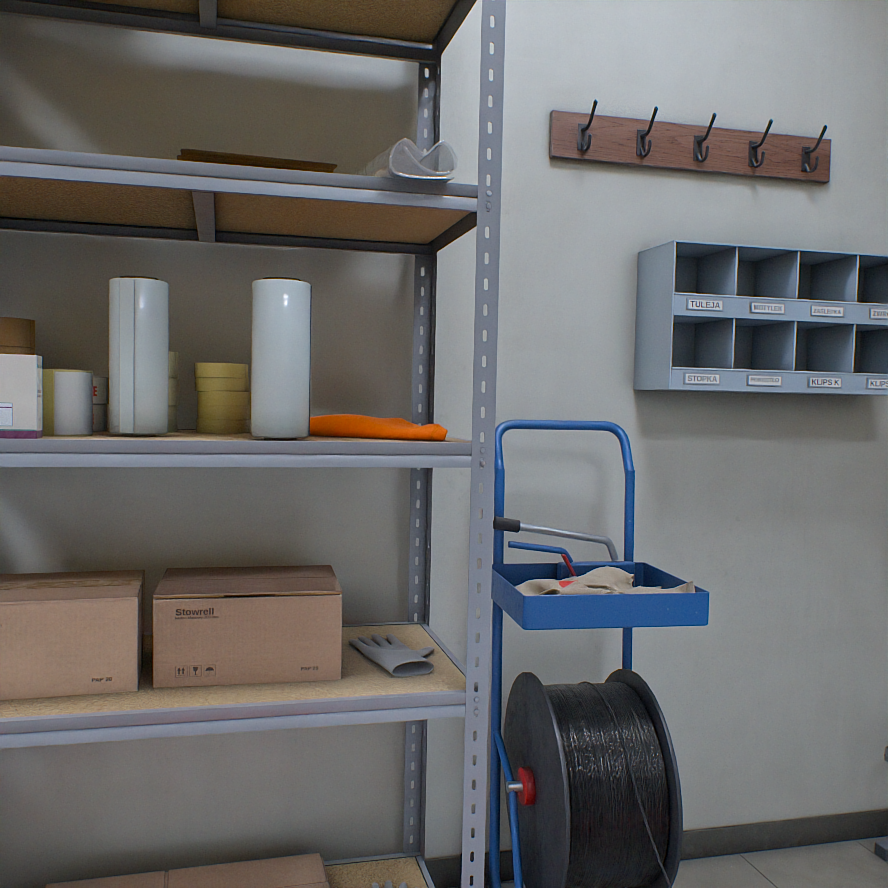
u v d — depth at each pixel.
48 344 1.684
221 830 1.819
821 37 2.042
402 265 1.839
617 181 1.943
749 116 2.010
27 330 1.496
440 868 1.933
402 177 1.828
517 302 1.904
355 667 1.513
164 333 1.369
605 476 1.978
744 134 1.990
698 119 1.980
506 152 1.878
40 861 1.737
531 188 1.896
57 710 1.280
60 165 1.205
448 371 1.876
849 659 2.164
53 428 1.324
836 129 2.066
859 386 1.931
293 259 1.785
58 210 1.517
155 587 1.759
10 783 1.715
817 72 2.045
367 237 1.711
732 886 1.971
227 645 1.406
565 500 1.959
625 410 1.980
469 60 1.847
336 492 1.834
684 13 1.957
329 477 1.829
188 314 1.742
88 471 1.715
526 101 1.882
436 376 1.871
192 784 1.799
